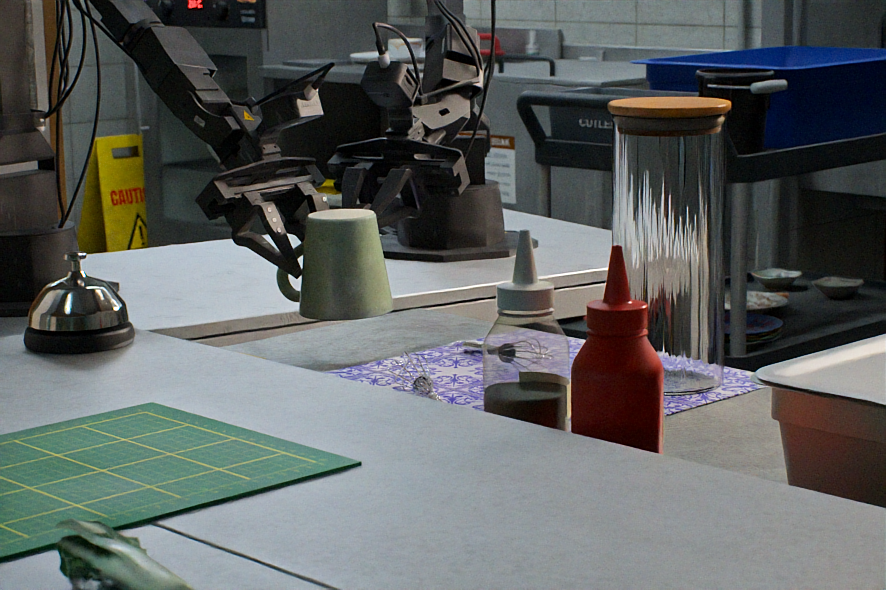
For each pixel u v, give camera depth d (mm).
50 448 1214
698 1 5043
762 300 3812
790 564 977
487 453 1192
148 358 1476
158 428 1257
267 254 1877
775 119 3449
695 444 1541
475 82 2051
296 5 5680
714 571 969
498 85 4874
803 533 1026
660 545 1011
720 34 5006
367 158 2001
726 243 5025
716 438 1558
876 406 1255
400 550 1011
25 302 2088
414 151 1966
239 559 1001
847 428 1289
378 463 1175
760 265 4260
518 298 1341
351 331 1997
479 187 2387
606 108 3323
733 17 4968
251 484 1127
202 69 1960
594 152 3442
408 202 1955
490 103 4905
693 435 1568
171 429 1254
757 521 1048
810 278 4067
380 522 1059
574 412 1288
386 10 5922
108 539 955
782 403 1326
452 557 998
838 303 3824
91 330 1515
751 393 1704
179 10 5886
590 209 4704
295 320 2068
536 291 1340
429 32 2117
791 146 3461
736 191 3243
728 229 5025
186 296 2152
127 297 2153
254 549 1017
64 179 2926
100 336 1500
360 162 1984
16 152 2107
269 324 2052
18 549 1016
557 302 2251
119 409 1309
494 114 4900
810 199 4267
